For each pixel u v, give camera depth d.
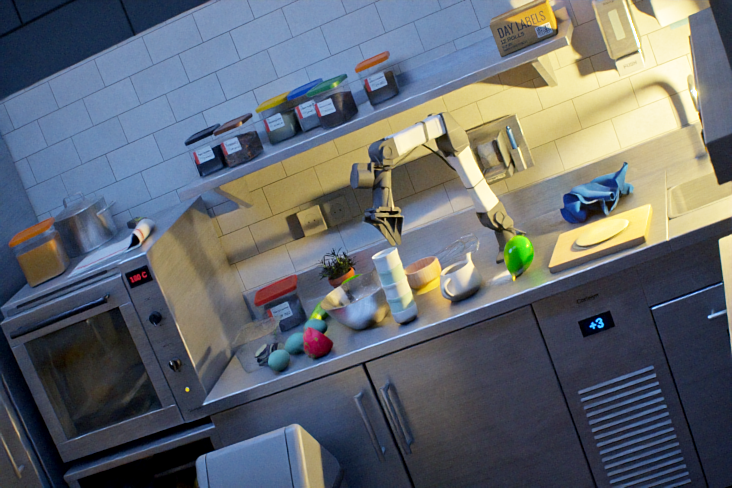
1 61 1.257
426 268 4.325
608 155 4.462
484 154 4.438
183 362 4.352
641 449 4.038
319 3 4.533
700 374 3.928
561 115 4.474
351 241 4.754
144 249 4.313
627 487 4.084
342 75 4.394
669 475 4.044
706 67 2.715
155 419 4.435
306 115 4.509
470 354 4.058
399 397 4.146
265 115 4.686
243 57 4.641
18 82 1.259
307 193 4.737
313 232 4.762
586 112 4.454
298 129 4.582
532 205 4.552
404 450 4.136
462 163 4.246
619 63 4.282
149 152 4.814
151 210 4.878
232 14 4.605
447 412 4.128
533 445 4.102
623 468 4.068
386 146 4.102
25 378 4.497
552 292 3.937
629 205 4.247
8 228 4.756
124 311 4.343
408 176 4.644
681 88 4.365
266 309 4.673
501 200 4.569
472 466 4.164
